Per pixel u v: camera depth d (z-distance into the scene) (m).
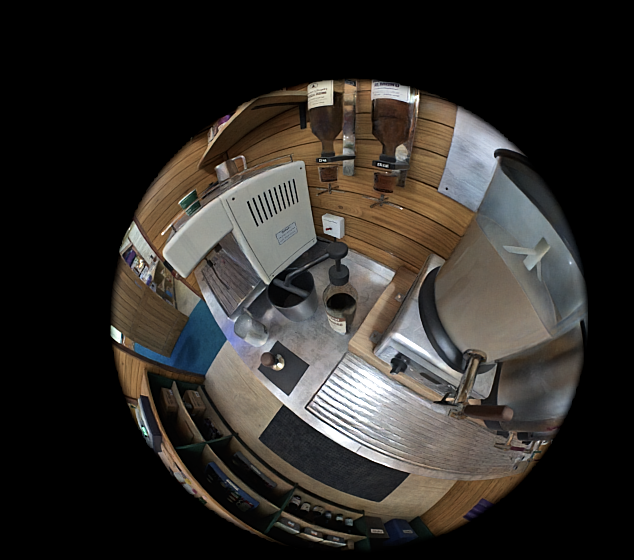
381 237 0.457
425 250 0.393
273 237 0.395
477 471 0.198
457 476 0.222
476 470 0.204
